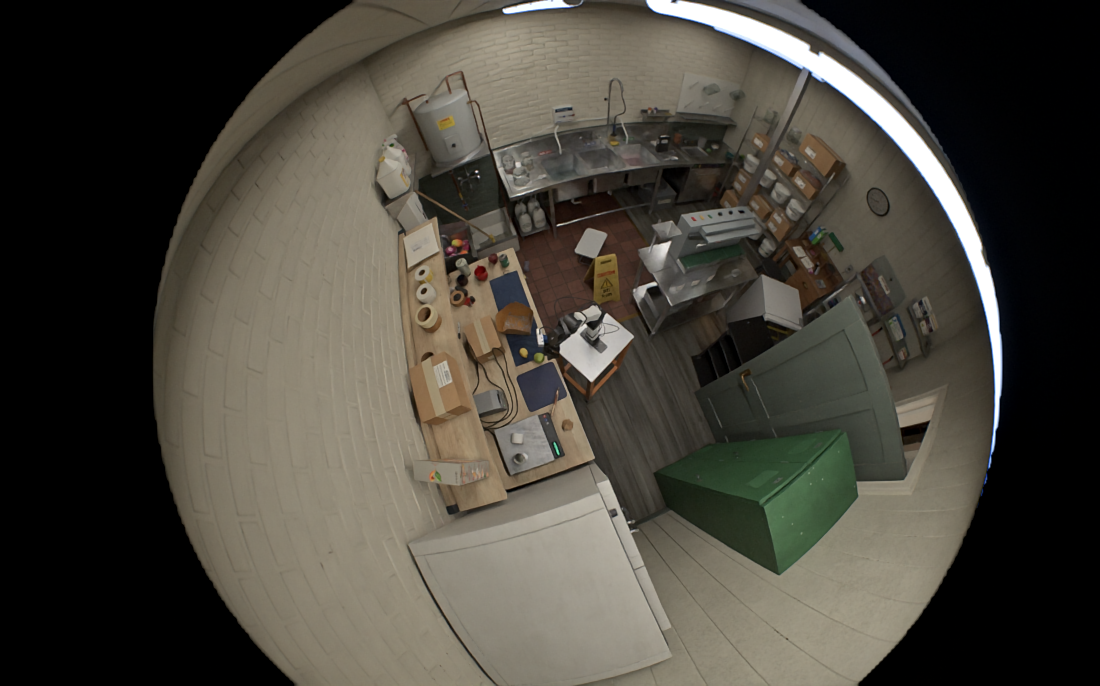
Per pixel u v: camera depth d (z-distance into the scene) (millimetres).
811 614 377
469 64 1220
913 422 845
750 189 1633
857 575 363
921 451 496
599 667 509
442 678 347
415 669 305
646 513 2412
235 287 253
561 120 2120
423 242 1428
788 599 528
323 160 595
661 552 1524
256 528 180
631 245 3213
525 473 1698
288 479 338
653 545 1689
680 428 2630
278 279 431
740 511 984
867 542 455
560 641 549
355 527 492
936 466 328
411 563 633
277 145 272
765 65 1226
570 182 2419
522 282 2063
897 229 1060
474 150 1850
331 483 486
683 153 2578
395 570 544
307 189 527
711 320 2935
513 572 624
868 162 990
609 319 1966
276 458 324
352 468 597
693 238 1794
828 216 1932
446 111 1331
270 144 232
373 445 748
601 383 2555
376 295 1068
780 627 421
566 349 1911
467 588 602
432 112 1284
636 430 2637
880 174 928
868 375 740
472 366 1893
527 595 602
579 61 1500
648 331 2905
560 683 482
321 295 648
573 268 3126
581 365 1880
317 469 451
